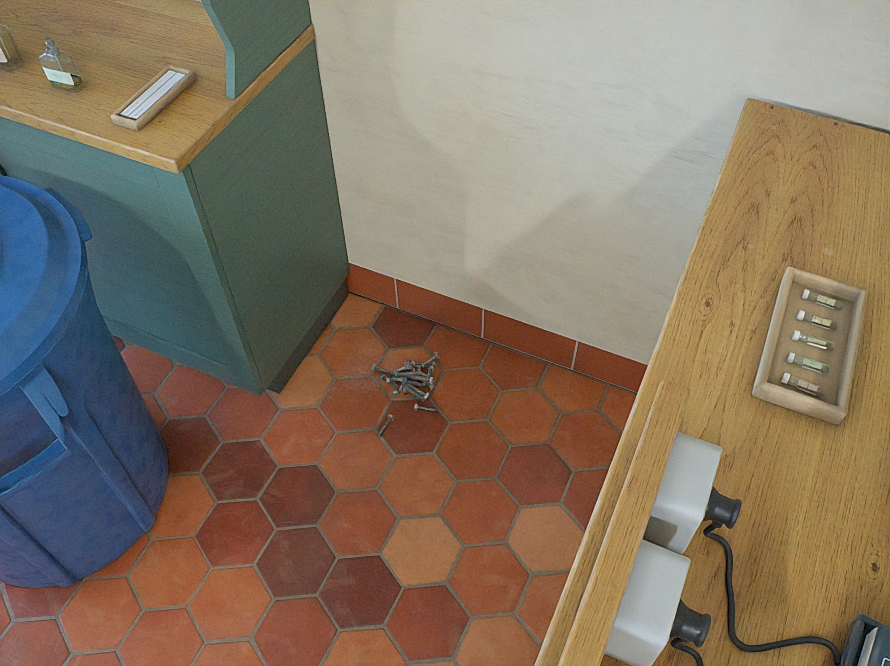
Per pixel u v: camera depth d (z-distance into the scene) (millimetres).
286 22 1493
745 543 804
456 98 1566
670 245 1611
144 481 1714
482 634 1653
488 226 1797
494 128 1581
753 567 788
